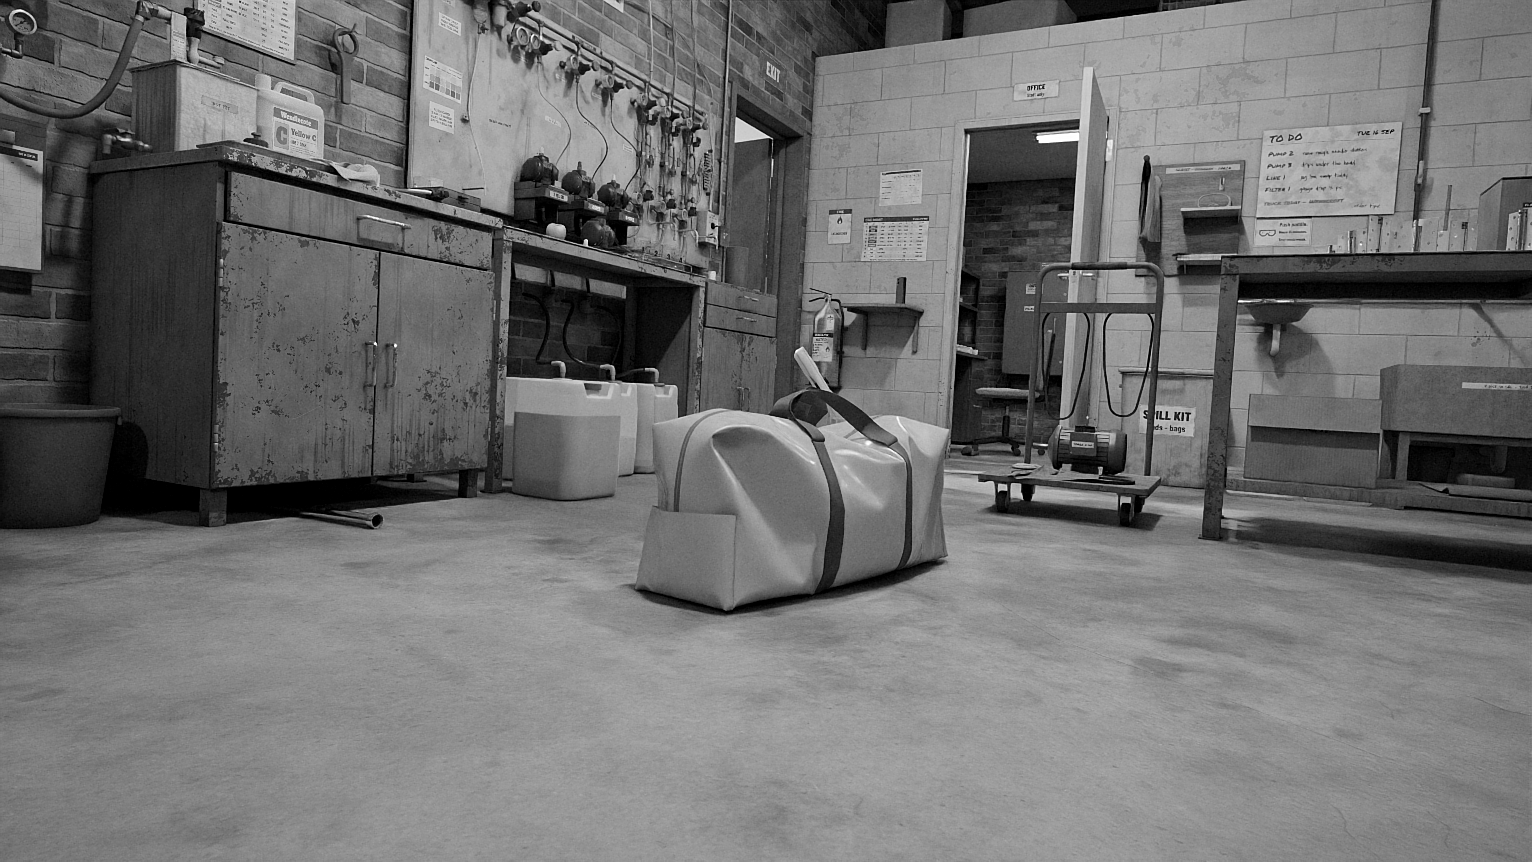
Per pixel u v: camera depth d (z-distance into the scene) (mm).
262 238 2083
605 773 886
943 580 1901
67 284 2204
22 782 804
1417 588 2103
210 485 2029
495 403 2870
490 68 3315
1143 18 4942
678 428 1626
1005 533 2616
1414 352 4397
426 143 3080
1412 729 1139
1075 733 1062
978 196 8527
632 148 4108
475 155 3279
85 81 2209
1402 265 2485
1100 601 1781
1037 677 1269
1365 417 2574
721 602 1515
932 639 1437
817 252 5863
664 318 4045
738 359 4247
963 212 5472
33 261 2106
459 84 3190
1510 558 2663
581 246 3186
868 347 5707
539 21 3468
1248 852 797
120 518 2099
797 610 1577
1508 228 2465
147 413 2138
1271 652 1469
